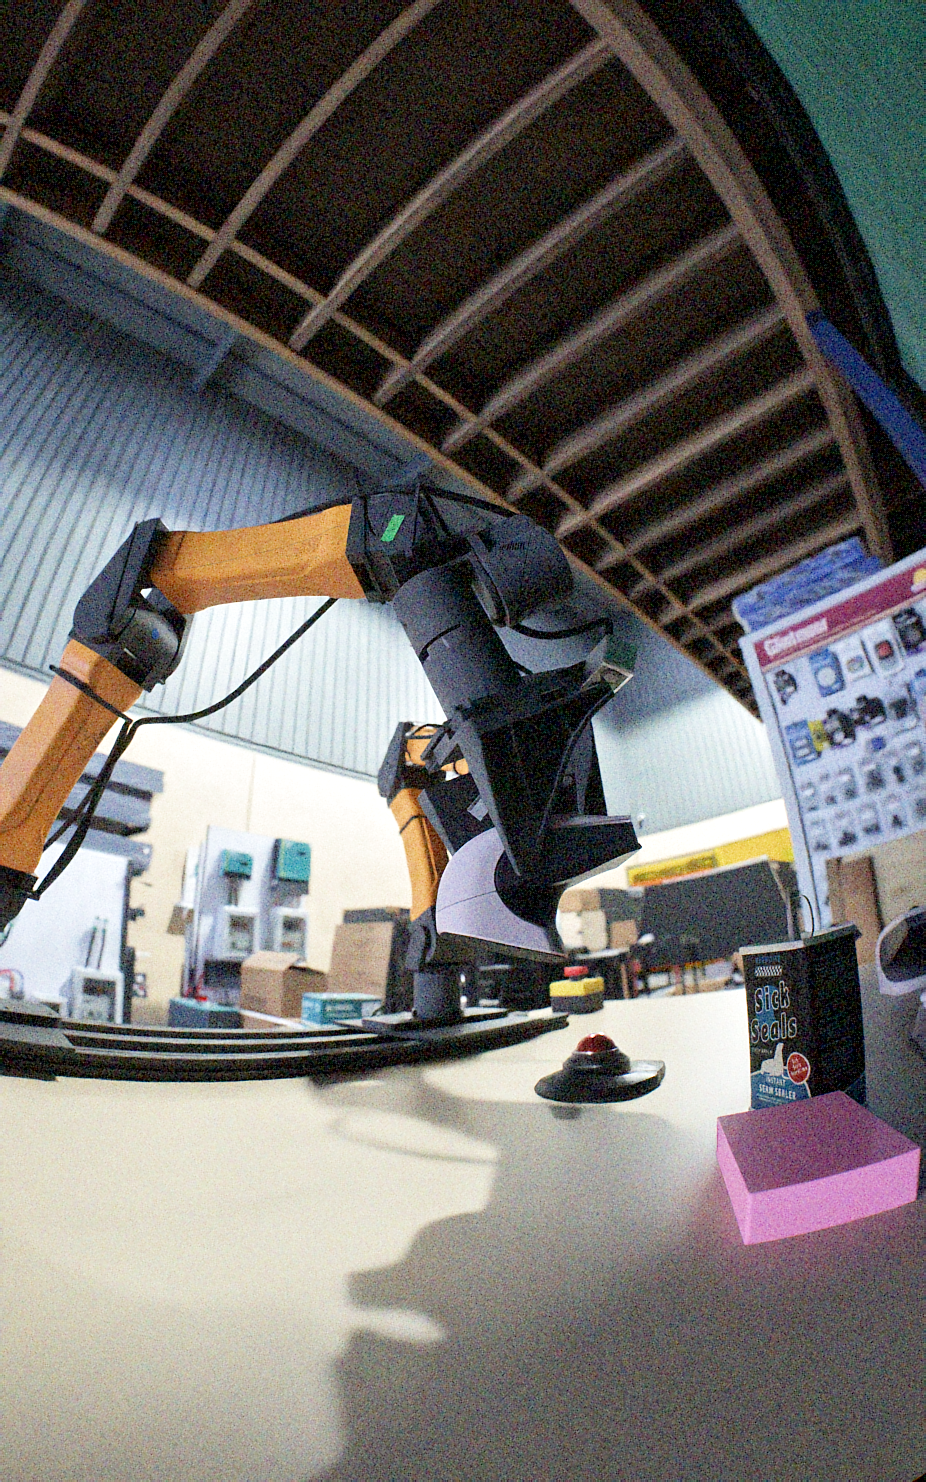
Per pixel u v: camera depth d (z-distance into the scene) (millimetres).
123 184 1421
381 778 875
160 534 481
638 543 2963
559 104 1364
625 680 358
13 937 2665
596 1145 220
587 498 2825
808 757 1706
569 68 1133
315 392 8672
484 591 400
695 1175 155
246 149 1530
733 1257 85
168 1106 284
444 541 409
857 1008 188
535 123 1433
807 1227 83
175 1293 87
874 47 221
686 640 3825
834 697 1732
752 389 2200
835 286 1557
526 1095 342
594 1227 131
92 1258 95
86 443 6357
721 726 10899
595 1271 100
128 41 1134
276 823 6095
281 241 1845
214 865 3965
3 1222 98
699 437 2376
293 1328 78
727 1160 142
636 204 1640
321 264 1933
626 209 1664
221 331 7667
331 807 6685
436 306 2086
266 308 2033
